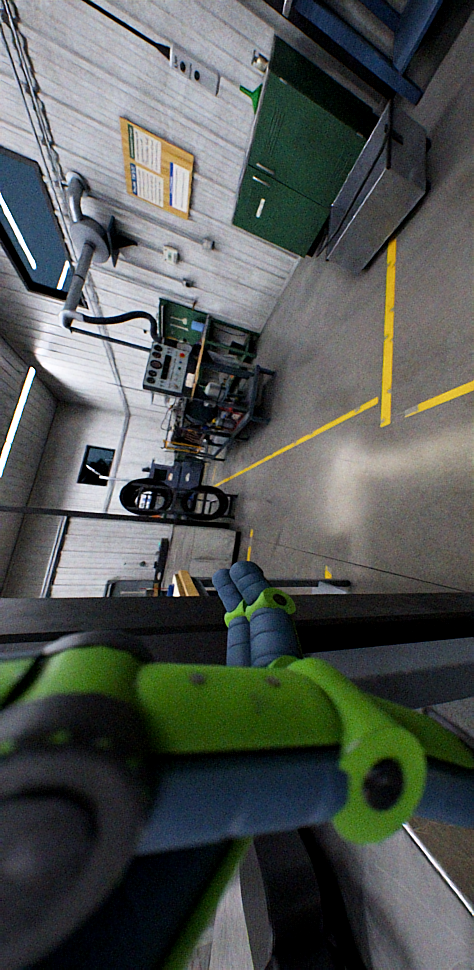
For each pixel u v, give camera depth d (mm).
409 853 83
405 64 1277
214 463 5524
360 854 98
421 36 1202
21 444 5583
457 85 1155
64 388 6117
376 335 1353
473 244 942
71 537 2849
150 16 1467
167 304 3414
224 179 2141
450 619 331
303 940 97
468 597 440
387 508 1081
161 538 3165
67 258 2916
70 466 6745
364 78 1564
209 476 5841
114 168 2130
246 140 1909
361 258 1468
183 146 1971
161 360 2358
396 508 1039
